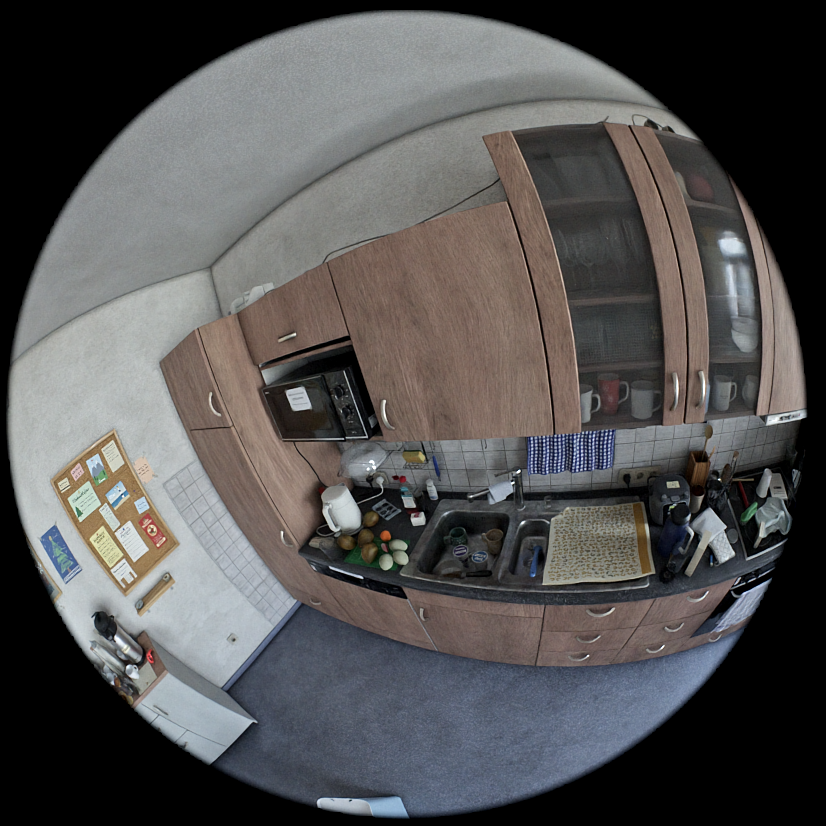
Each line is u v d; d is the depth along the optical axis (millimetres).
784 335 263
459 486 1537
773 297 256
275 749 795
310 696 1282
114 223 481
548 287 681
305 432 1276
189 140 383
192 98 216
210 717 730
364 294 916
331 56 283
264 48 162
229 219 1099
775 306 262
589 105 475
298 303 1039
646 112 338
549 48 210
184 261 1278
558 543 1037
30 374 501
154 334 1335
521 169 551
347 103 543
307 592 1800
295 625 1922
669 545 689
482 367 864
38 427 573
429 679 1336
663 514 820
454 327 846
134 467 1193
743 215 216
